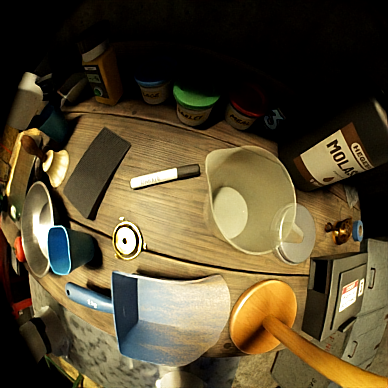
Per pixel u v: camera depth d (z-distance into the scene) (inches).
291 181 13.83
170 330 8.95
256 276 12.05
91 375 7.25
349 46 5.72
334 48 6.85
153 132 10.91
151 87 9.02
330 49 7.18
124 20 5.49
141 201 10.10
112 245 8.94
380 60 4.48
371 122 5.07
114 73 7.23
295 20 6.10
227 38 9.41
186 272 10.47
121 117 10.07
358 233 16.57
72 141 8.12
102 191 8.73
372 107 4.57
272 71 12.05
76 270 7.36
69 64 6.04
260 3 5.49
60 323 7.47
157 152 10.86
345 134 7.05
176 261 10.39
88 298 5.56
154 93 9.76
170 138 11.31
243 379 40.63
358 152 6.93
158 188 10.61
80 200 7.60
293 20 6.17
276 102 14.93
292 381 30.94
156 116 11.10
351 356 19.06
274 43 8.98
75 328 8.79
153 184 10.52
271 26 7.41
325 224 15.41
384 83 6.19
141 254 9.62
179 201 10.99
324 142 8.78
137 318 8.42
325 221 15.46
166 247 10.29
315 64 9.45
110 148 9.39
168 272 10.07
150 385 10.91
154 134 10.92
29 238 4.21
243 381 40.45
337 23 4.40
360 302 12.02
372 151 6.06
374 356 19.77
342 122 6.90
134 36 7.90
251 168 13.16
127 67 10.48
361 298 12.13
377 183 22.21
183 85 9.35
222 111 13.07
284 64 10.83
